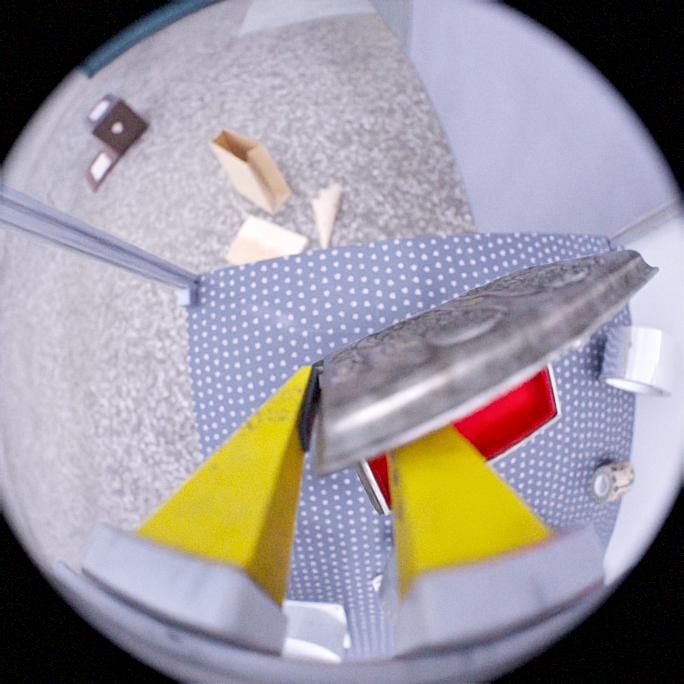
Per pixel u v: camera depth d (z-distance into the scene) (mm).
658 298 186
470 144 876
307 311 304
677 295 150
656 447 179
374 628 266
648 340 162
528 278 83
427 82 1056
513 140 584
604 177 305
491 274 281
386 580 196
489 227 926
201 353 319
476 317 64
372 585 274
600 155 290
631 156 210
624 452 235
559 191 469
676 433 144
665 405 174
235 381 311
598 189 335
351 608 274
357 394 52
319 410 78
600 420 248
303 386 85
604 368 220
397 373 53
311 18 1309
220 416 311
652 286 195
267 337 309
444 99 948
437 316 89
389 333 99
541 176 521
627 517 199
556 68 265
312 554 287
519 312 53
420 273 291
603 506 233
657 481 160
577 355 260
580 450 250
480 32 425
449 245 289
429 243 292
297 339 304
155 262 246
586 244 263
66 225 133
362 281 299
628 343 185
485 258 283
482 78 578
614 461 237
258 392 306
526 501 257
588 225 403
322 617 258
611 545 211
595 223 378
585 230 418
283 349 305
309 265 307
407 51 1115
